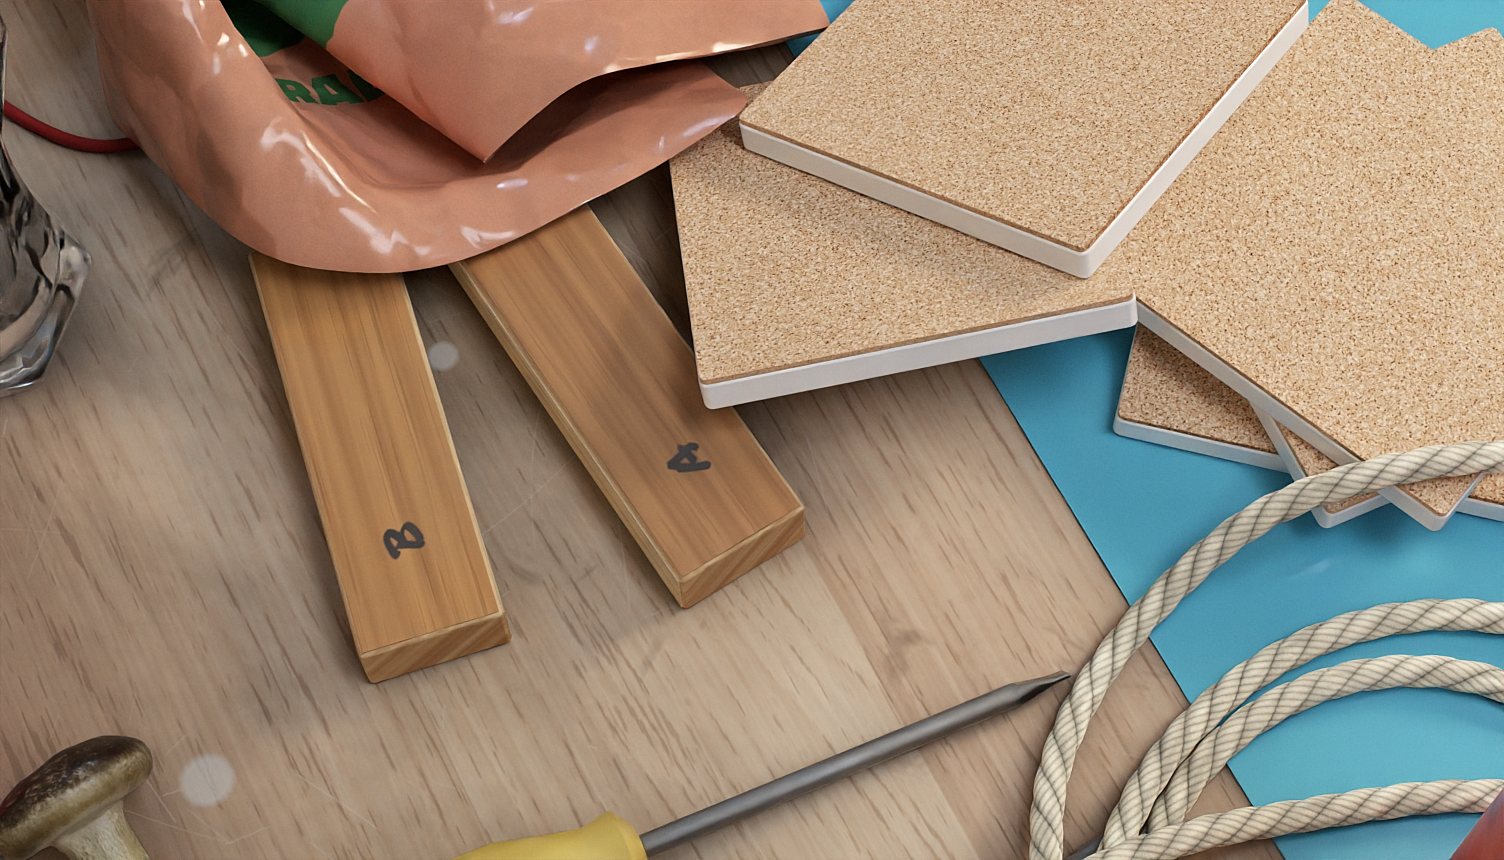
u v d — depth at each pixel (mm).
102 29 648
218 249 671
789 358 606
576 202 646
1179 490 635
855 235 630
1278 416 616
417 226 638
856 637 623
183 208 676
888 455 642
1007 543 632
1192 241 628
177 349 659
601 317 639
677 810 606
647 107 665
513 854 582
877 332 607
